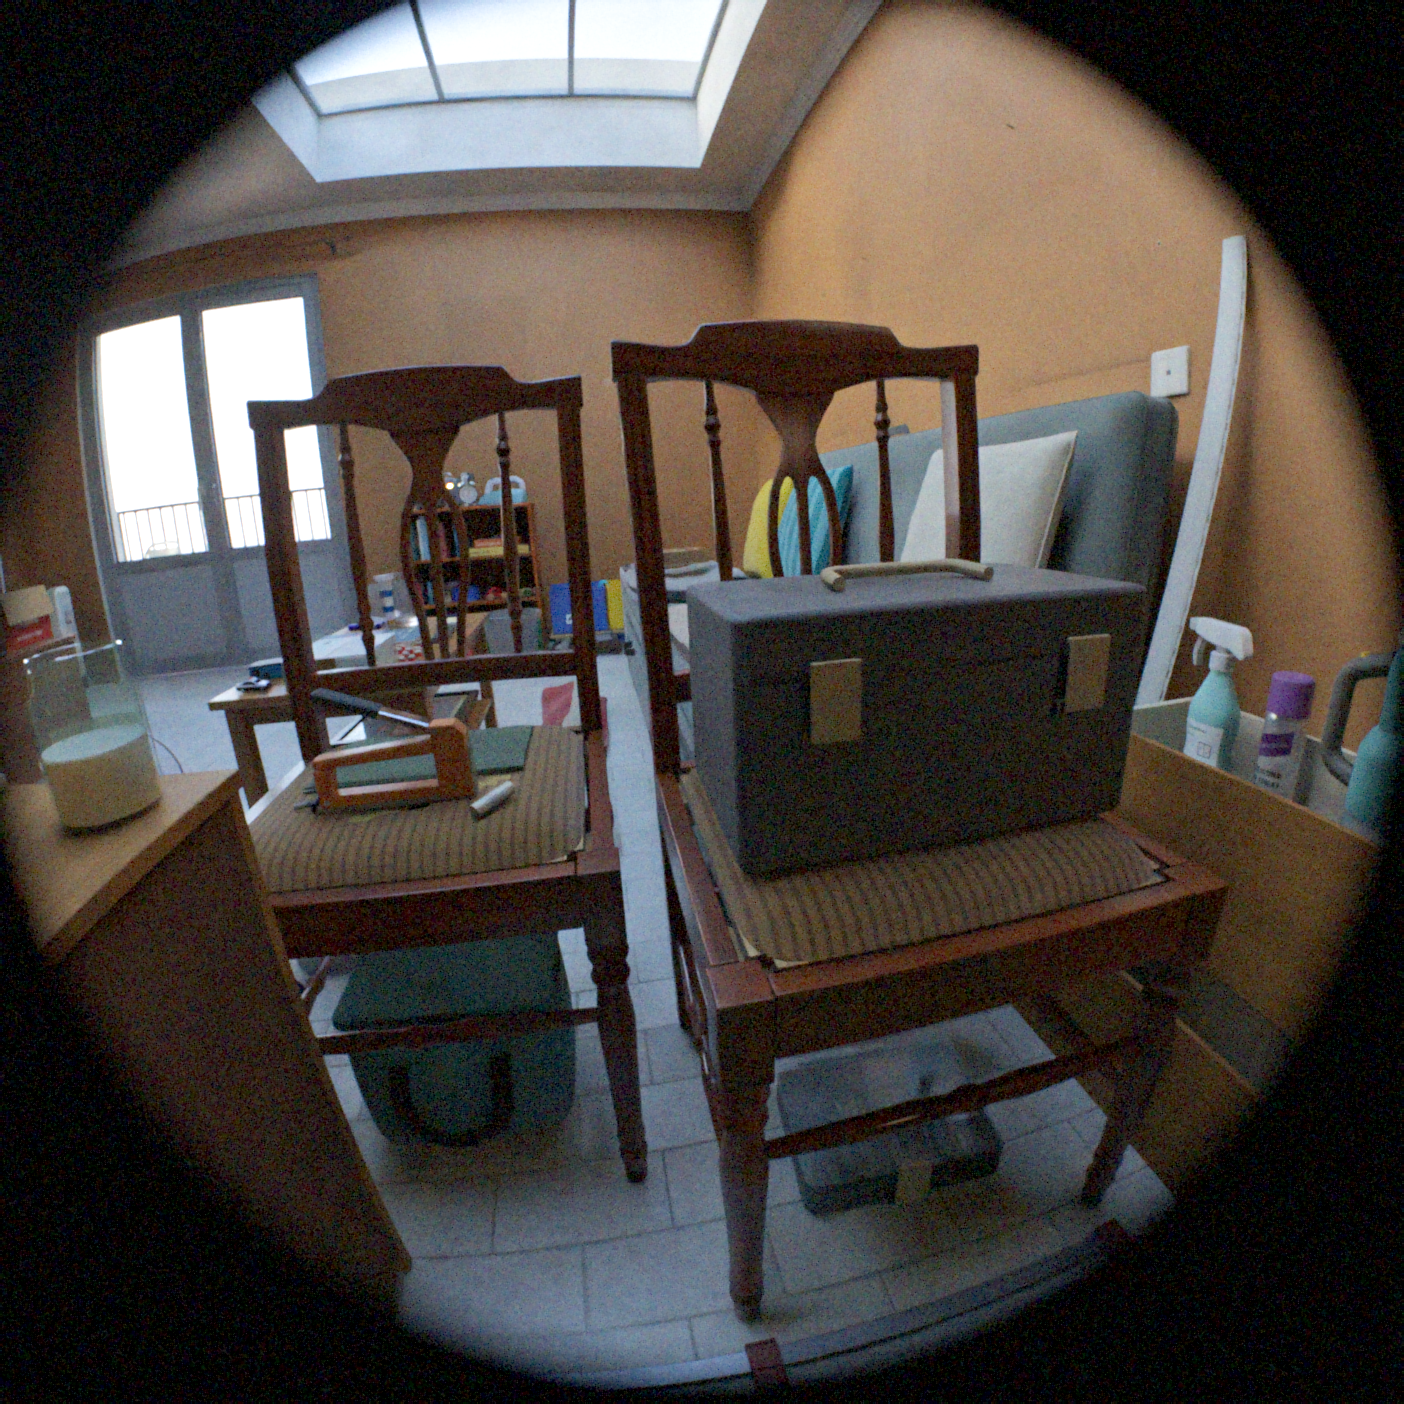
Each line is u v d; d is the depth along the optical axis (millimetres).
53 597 2926
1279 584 869
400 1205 631
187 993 330
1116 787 521
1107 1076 565
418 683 882
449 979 723
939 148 1573
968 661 464
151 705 2782
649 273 3332
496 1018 595
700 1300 535
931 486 1282
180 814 350
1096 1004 711
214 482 3208
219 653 3425
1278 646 881
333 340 3127
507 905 546
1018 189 1311
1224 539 961
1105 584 492
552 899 552
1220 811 538
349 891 531
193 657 3400
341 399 814
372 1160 687
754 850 470
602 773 757
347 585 3475
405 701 1319
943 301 1688
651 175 2992
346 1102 770
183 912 341
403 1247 552
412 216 3046
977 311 1546
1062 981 447
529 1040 692
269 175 2464
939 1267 544
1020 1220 578
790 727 450
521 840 575
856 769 468
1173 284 971
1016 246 1359
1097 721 500
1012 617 462
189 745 2202
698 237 3327
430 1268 559
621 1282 556
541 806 622
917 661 456
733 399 3576
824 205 2366
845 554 2015
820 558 1924
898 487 1704
